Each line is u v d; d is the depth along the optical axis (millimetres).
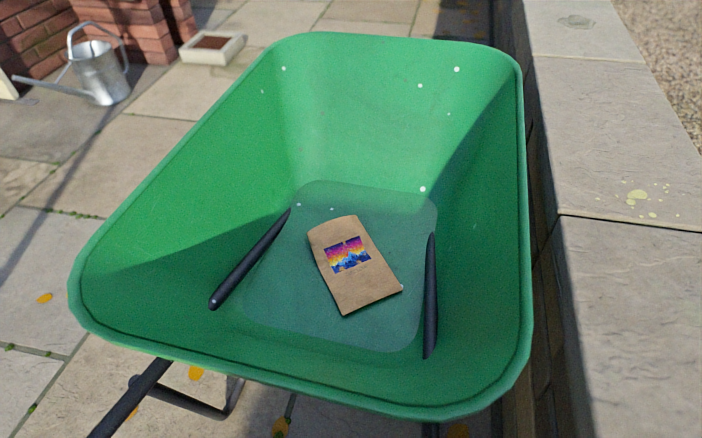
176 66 2212
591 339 475
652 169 682
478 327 566
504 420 904
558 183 664
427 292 758
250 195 873
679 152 712
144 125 1817
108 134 1775
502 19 1992
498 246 615
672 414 417
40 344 1092
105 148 1704
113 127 1813
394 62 1025
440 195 955
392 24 2533
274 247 875
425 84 1007
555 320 665
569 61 958
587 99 840
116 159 1649
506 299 529
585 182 664
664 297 511
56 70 2216
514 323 489
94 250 574
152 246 656
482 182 795
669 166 687
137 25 2087
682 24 2195
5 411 975
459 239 779
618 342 472
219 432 928
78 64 1801
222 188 806
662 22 2221
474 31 2430
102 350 1074
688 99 1675
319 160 1037
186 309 668
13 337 1109
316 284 806
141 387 600
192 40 2270
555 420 613
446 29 2460
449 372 531
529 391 747
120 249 609
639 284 526
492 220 675
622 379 442
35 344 1092
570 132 761
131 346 467
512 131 762
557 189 655
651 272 538
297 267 836
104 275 572
